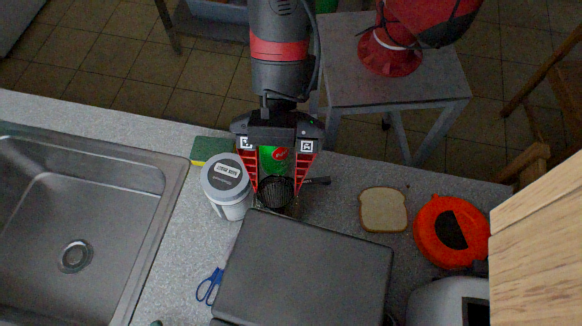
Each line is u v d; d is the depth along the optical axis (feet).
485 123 6.455
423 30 2.637
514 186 5.906
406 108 3.743
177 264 2.457
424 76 3.755
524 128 6.401
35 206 3.246
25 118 3.003
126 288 2.382
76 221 3.180
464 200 2.529
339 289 1.362
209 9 6.449
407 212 2.571
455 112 3.874
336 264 1.404
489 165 6.081
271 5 1.531
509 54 7.174
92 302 2.877
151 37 7.463
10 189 3.156
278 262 1.409
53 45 7.386
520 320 0.652
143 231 3.134
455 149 6.223
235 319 1.321
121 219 3.184
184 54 7.247
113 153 2.838
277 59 1.634
